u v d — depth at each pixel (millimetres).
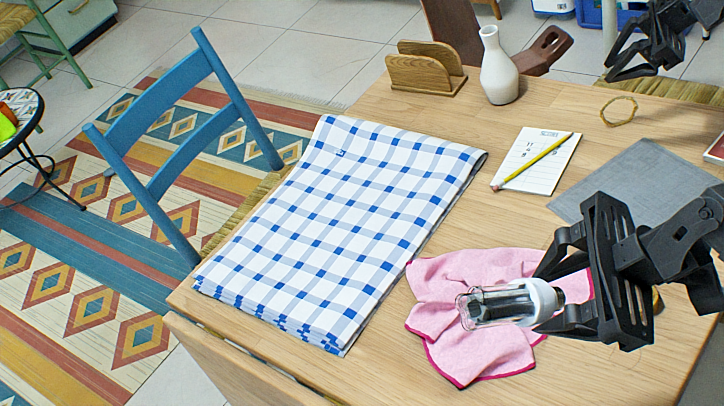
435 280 1114
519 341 977
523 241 1122
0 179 3306
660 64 1025
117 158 1583
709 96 1646
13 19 3368
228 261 1267
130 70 3683
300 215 1305
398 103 1475
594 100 1300
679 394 885
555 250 728
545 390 937
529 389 945
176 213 2717
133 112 1632
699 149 1145
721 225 581
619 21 2649
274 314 1147
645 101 1259
